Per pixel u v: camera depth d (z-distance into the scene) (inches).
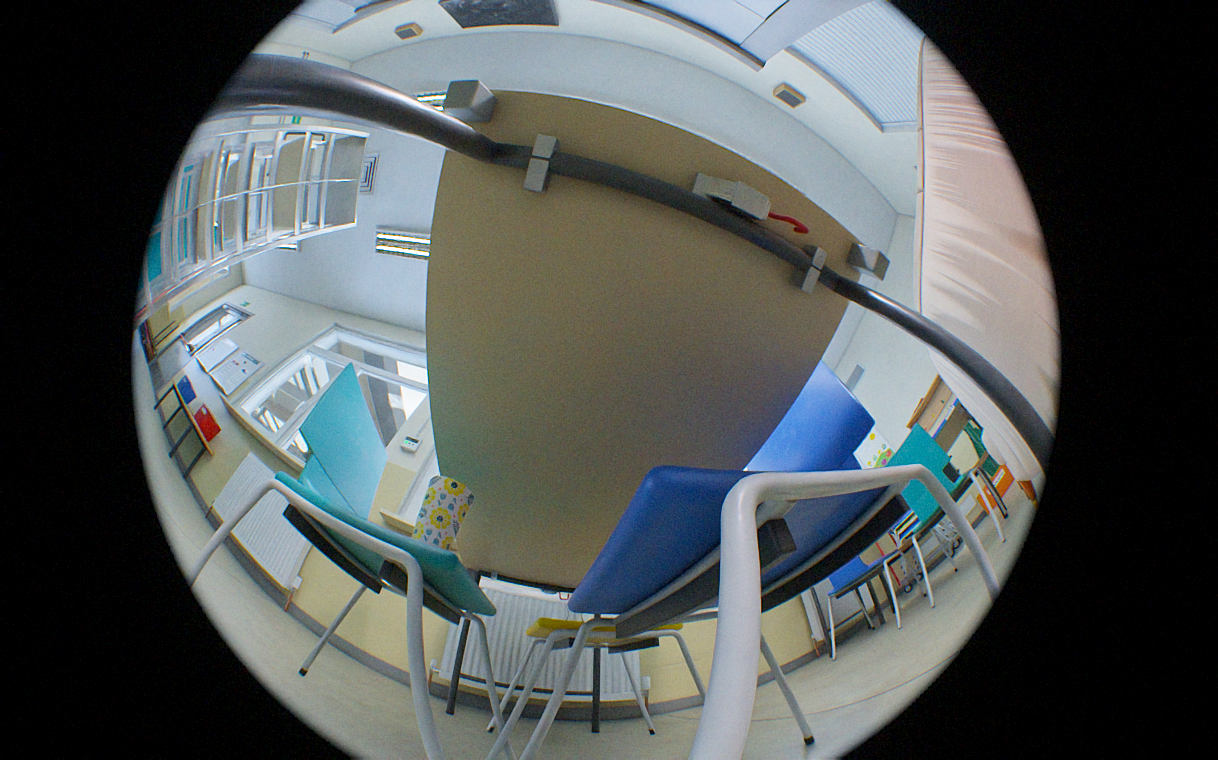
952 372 11.64
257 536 19.79
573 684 26.68
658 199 11.40
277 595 14.73
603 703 25.12
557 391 18.04
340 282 103.21
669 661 34.69
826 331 15.44
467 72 61.67
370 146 72.17
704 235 13.11
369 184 81.06
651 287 14.63
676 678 30.81
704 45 46.58
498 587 41.02
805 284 12.74
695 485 6.12
